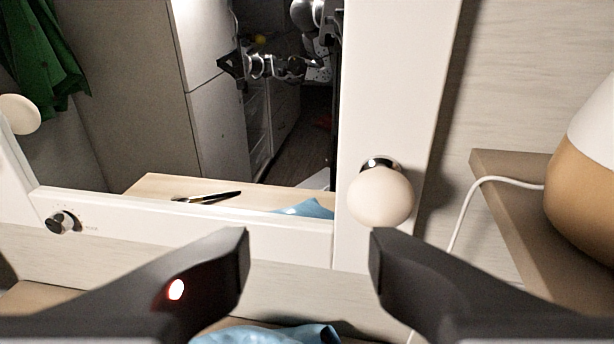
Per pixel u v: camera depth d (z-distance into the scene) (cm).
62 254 57.5
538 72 29.1
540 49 28.1
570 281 18.9
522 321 5.5
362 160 32.8
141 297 7.7
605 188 17.9
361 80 28.7
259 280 51.1
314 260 41.3
